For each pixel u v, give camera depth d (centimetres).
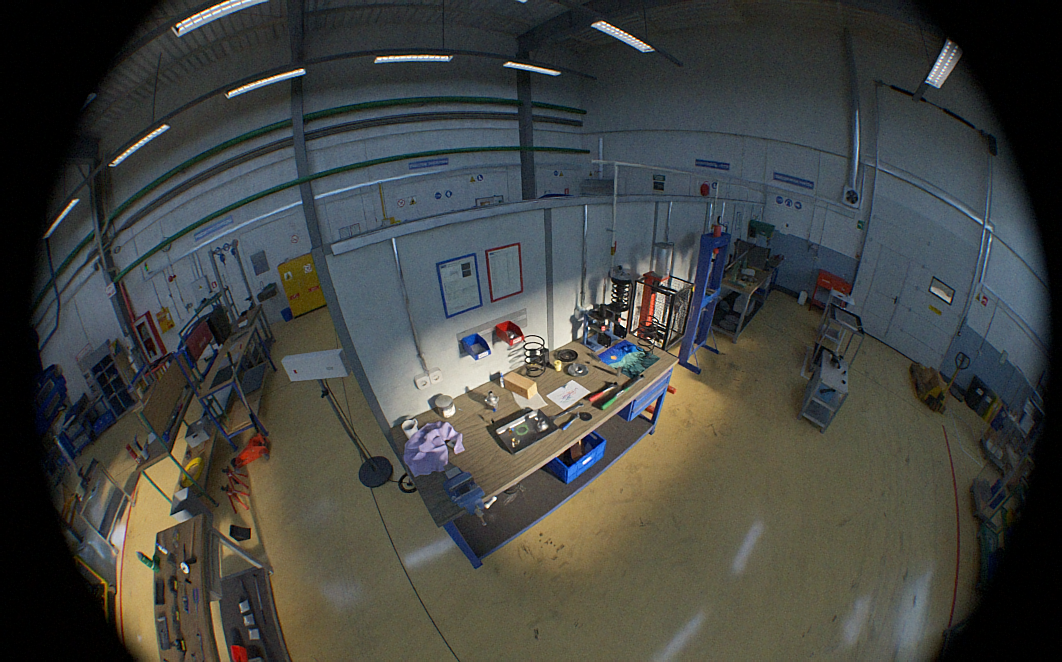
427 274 145.1
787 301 513.2
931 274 203.7
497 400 176.8
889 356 310.2
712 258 292.2
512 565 164.8
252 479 192.6
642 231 245.8
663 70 525.3
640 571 154.0
